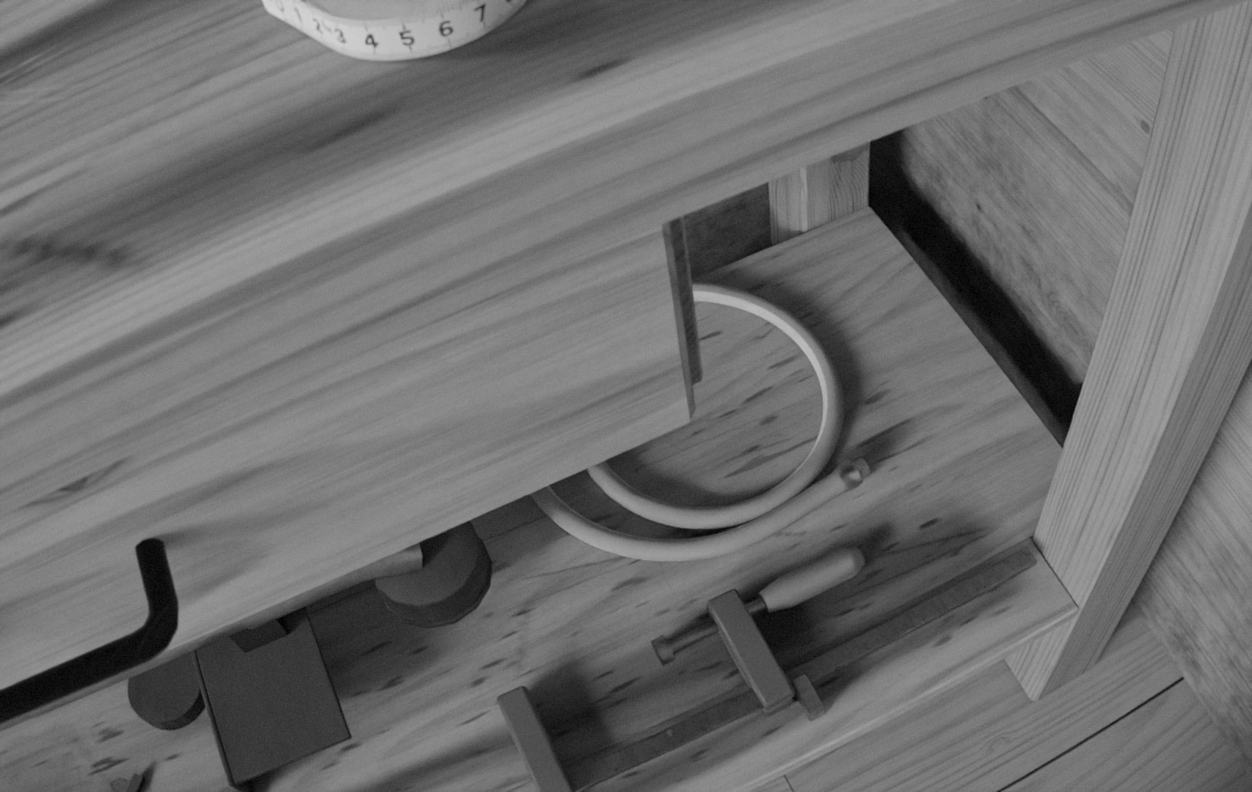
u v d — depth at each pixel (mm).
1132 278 653
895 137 1206
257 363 277
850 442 1011
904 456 996
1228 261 563
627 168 281
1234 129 510
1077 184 920
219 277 263
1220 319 609
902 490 978
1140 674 1071
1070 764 1032
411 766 892
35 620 349
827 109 294
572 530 980
